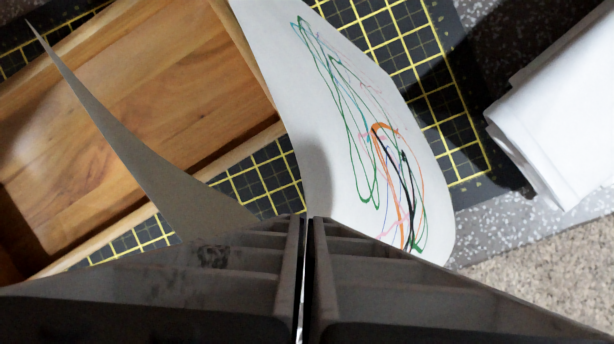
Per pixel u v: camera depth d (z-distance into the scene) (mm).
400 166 222
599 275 1316
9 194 471
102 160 456
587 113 334
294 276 71
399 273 84
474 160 429
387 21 424
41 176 465
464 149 429
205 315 54
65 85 452
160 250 79
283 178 450
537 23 413
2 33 466
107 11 398
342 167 157
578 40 320
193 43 435
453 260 443
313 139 143
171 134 446
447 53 421
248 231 99
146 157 214
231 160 400
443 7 418
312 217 132
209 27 432
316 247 90
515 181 427
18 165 467
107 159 455
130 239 474
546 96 322
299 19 230
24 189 469
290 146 446
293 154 446
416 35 423
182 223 166
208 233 198
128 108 448
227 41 431
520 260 1335
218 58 434
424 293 70
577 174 350
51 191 466
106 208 461
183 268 71
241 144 398
